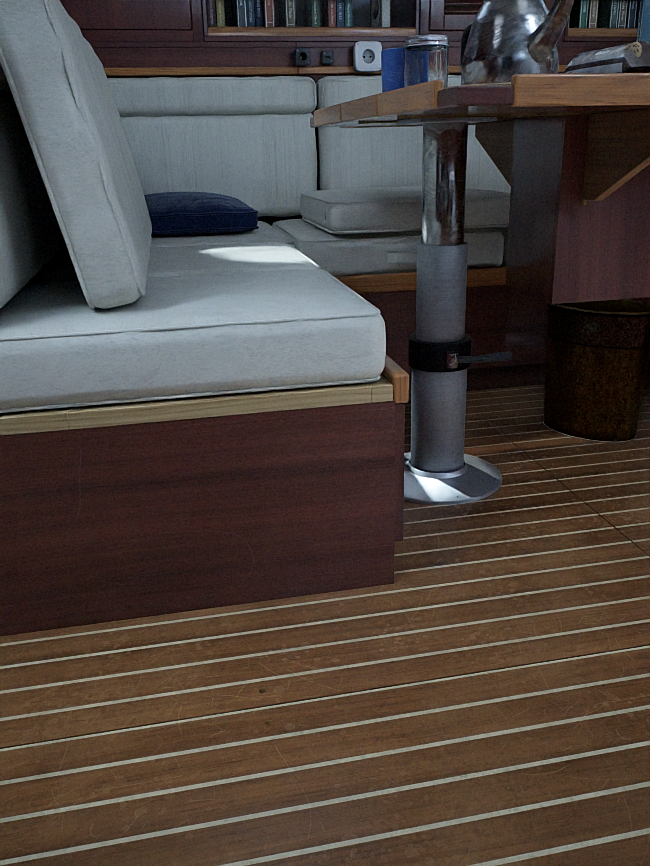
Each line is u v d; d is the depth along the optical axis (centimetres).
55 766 88.6
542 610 115.7
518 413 199.6
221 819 81.1
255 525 115.2
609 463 167.5
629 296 146.2
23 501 106.6
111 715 96.4
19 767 88.6
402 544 135.8
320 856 76.6
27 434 103.6
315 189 240.8
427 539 137.3
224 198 206.5
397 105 111.9
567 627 111.5
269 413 109.7
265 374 107.9
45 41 93.6
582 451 174.3
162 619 115.9
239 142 229.5
